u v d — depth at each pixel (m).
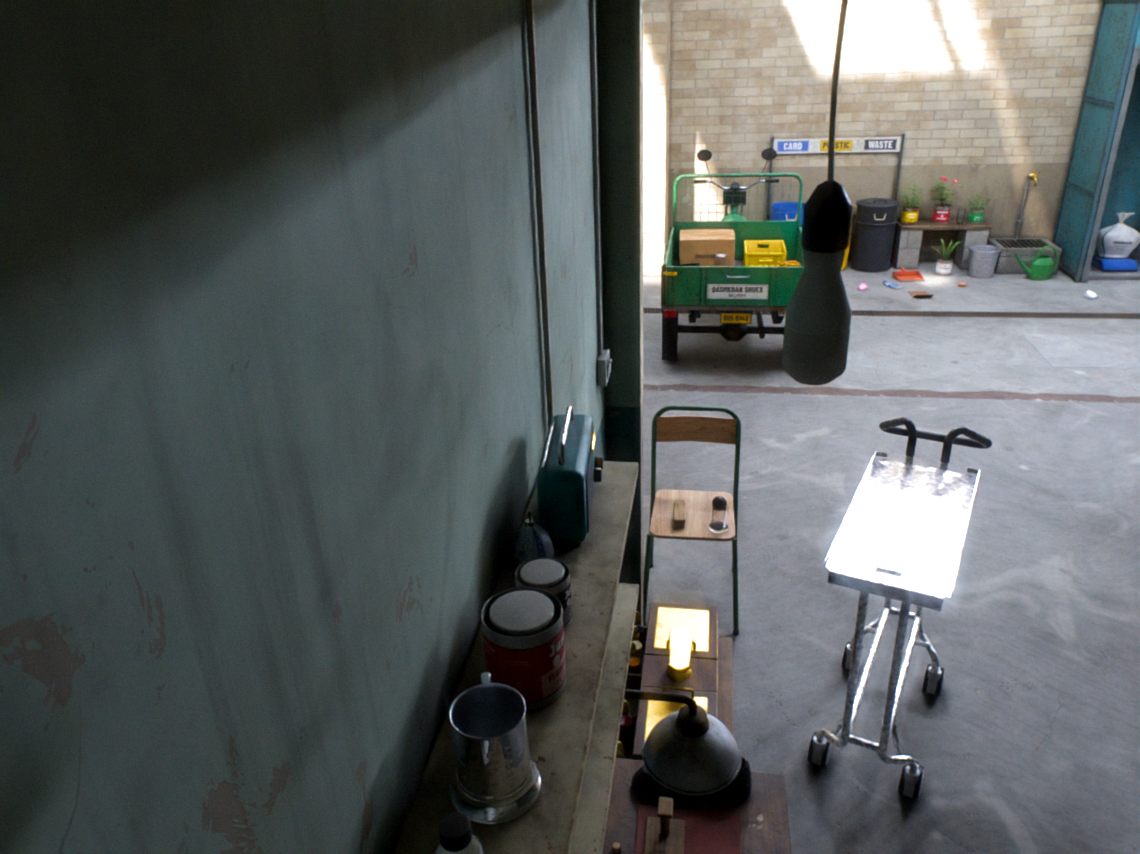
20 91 0.424
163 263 0.538
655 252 8.473
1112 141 7.319
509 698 1.029
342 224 0.796
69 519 0.466
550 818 1.000
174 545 0.559
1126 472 4.678
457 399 1.182
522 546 1.401
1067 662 3.354
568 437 1.559
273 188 0.669
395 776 0.989
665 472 4.871
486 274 1.313
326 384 0.774
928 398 5.656
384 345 0.909
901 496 2.776
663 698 1.700
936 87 8.000
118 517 0.505
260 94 0.646
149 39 0.519
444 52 1.076
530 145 1.594
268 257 0.665
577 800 1.024
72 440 0.466
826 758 2.886
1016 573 3.888
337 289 0.790
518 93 1.484
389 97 0.900
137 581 0.524
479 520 1.321
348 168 0.805
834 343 0.855
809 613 3.683
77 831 0.481
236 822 0.648
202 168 0.576
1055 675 3.292
